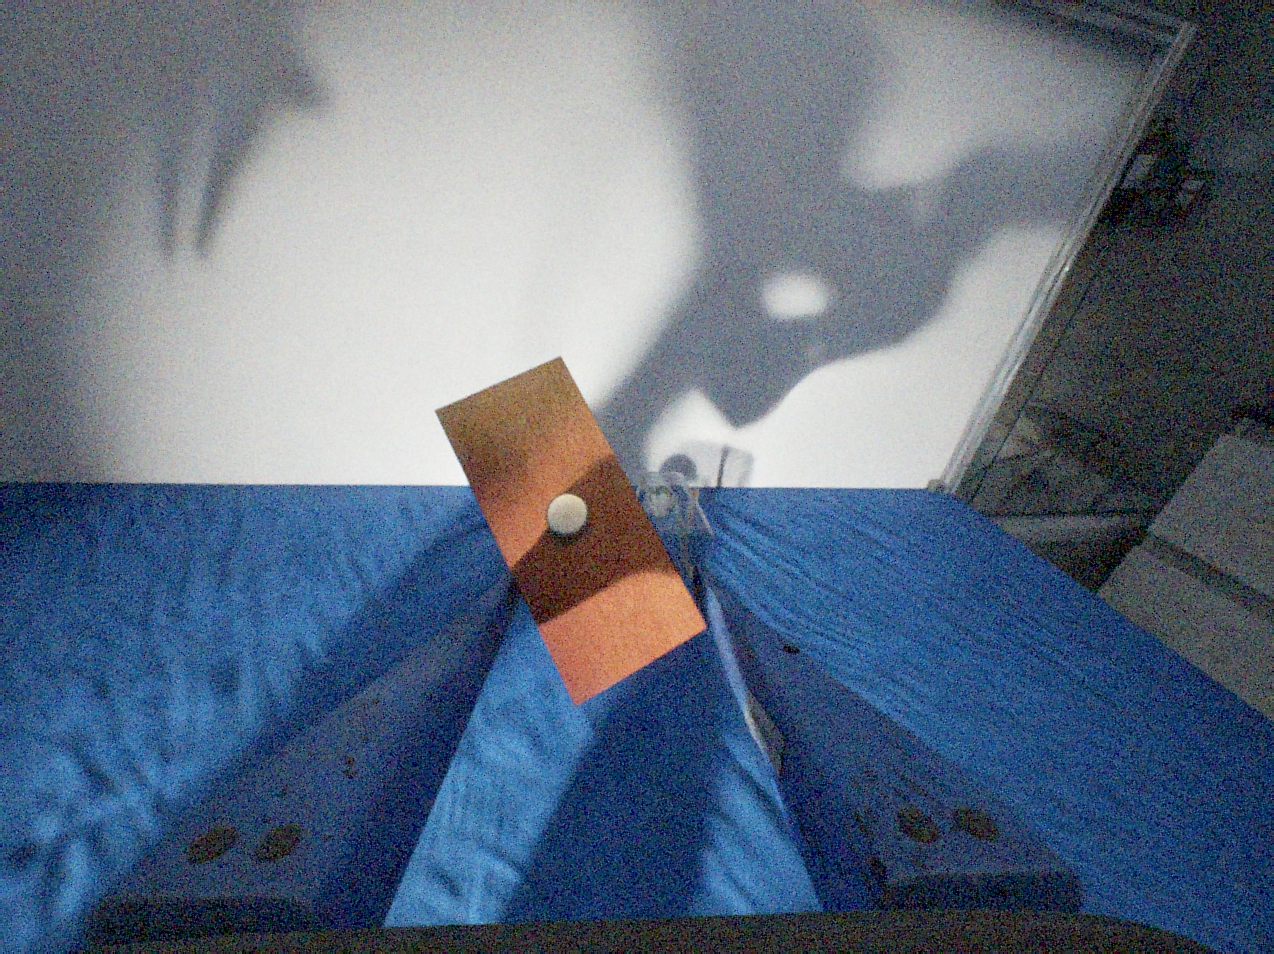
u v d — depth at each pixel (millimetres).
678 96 451
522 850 279
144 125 392
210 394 502
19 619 368
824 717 81
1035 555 634
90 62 368
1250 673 846
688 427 633
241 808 60
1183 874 311
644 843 290
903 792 64
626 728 353
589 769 324
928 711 398
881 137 502
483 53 410
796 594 507
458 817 290
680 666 408
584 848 284
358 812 61
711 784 325
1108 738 396
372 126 420
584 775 320
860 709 83
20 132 380
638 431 621
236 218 434
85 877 245
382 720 78
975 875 53
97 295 442
